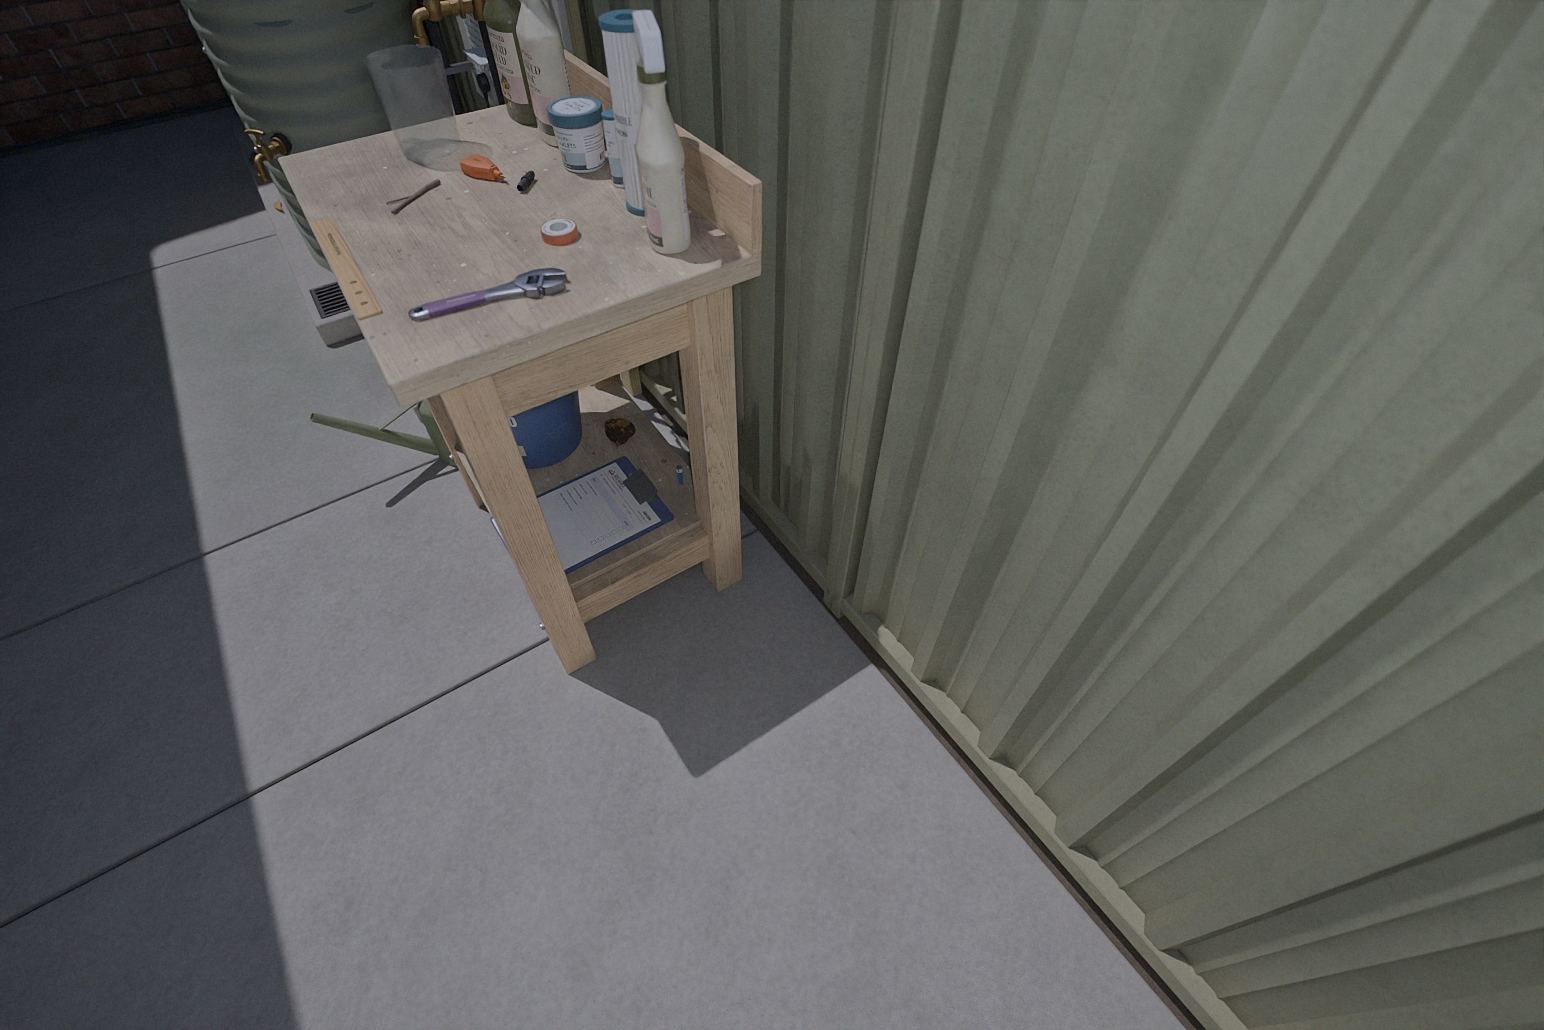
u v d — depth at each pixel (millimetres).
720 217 1004
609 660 1524
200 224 2767
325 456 1923
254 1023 1099
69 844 1269
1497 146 432
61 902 1206
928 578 1250
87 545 1721
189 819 1301
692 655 1533
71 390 2106
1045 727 1143
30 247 2664
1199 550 748
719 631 1572
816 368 1212
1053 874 1252
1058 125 677
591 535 1460
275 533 1748
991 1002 1125
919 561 1248
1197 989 1064
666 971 1153
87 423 2010
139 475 1876
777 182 1111
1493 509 501
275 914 1201
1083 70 634
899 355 1003
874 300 983
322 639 1554
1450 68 419
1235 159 562
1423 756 639
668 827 1301
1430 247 481
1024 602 1047
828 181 967
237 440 1964
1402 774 664
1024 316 815
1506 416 472
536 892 1229
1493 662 557
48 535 1741
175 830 1289
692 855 1270
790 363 1334
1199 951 1051
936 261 865
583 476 1570
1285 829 813
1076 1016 1112
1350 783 716
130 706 1446
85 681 1482
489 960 1161
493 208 1065
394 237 1010
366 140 1231
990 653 1181
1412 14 434
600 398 1750
